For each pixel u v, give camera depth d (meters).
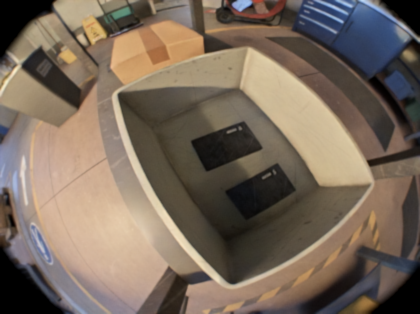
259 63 0.231
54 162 0.536
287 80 0.205
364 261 0.324
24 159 0.540
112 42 0.982
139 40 0.232
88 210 0.466
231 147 0.309
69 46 0.242
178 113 0.345
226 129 0.322
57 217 0.431
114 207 0.479
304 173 0.298
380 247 0.333
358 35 0.415
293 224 0.196
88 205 0.474
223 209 0.279
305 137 0.259
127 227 0.455
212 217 0.274
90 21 0.672
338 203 0.165
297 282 0.352
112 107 0.375
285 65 0.720
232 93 0.363
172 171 0.274
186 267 0.242
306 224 0.172
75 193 0.488
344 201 0.157
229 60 0.237
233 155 0.304
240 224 0.268
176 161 0.309
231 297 0.343
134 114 0.234
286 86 0.218
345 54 0.712
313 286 0.326
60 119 0.571
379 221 0.408
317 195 0.246
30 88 0.222
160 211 0.133
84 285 0.267
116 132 0.347
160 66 0.266
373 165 0.240
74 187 0.497
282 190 0.284
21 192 0.437
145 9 1.155
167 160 0.291
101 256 0.390
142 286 0.349
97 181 0.511
